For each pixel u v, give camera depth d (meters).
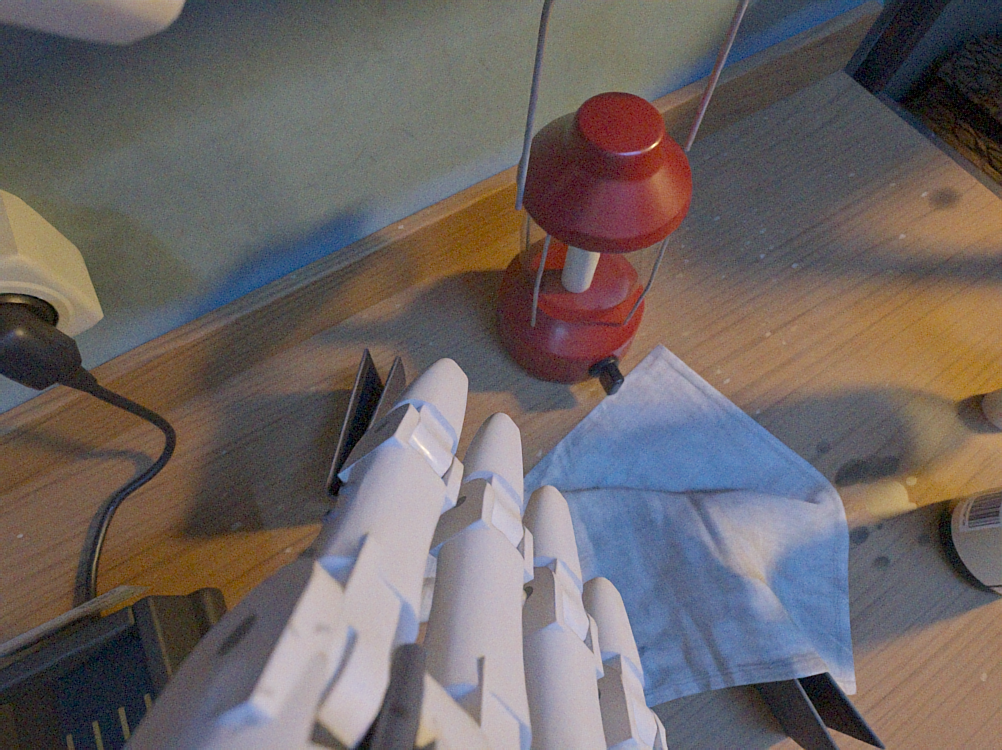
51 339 0.249
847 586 0.369
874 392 0.428
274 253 0.372
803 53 0.502
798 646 0.287
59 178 0.254
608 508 0.375
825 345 0.445
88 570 0.367
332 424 0.417
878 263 0.477
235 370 0.424
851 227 0.493
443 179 0.405
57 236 0.270
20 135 0.230
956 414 0.421
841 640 0.356
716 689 0.346
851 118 0.549
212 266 0.351
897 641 0.357
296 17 0.254
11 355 0.234
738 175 0.517
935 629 0.360
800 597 0.364
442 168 0.395
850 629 0.360
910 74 0.754
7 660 0.350
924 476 0.401
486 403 0.424
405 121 0.341
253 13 0.243
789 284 0.468
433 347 0.443
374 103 0.318
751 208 0.501
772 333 0.449
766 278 0.471
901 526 0.387
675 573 0.337
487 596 0.071
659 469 0.402
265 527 0.386
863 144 0.534
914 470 0.403
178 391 0.406
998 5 0.722
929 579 0.372
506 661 0.063
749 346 0.444
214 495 0.395
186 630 0.317
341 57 0.283
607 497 0.379
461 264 0.475
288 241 0.370
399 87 0.318
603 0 0.347
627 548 0.365
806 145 0.533
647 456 0.406
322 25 0.264
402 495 0.067
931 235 0.490
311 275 0.388
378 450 0.075
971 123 0.702
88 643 0.289
